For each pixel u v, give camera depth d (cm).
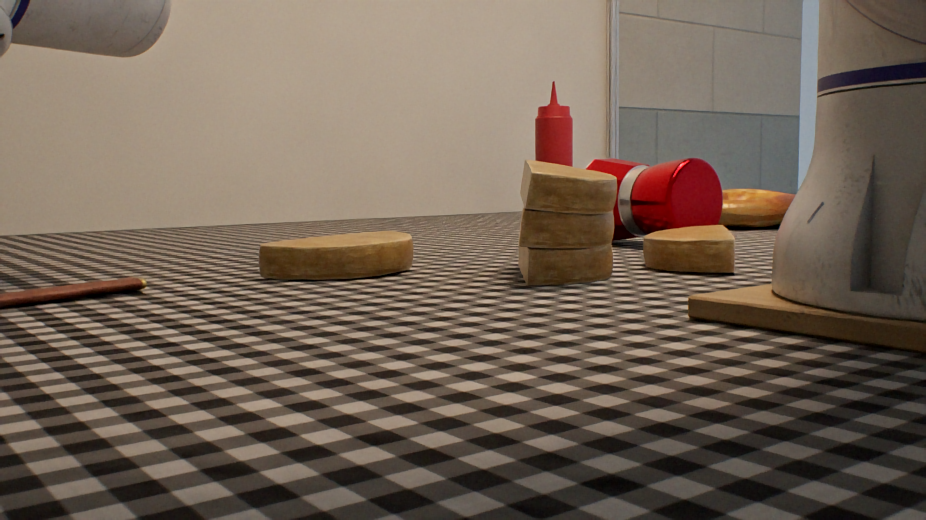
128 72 135.1
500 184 179.9
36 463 25.6
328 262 68.2
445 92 170.2
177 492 23.1
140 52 74.2
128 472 24.7
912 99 40.9
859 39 43.0
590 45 191.9
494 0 175.6
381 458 25.6
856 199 42.5
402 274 72.2
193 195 142.4
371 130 161.1
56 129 129.6
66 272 76.9
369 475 24.2
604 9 193.6
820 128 46.9
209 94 142.8
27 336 46.1
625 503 21.9
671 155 231.5
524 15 180.4
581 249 64.9
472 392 33.2
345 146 158.2
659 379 34.9
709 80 238.8
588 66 192.0
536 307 53.8
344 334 45.5
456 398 32.3
